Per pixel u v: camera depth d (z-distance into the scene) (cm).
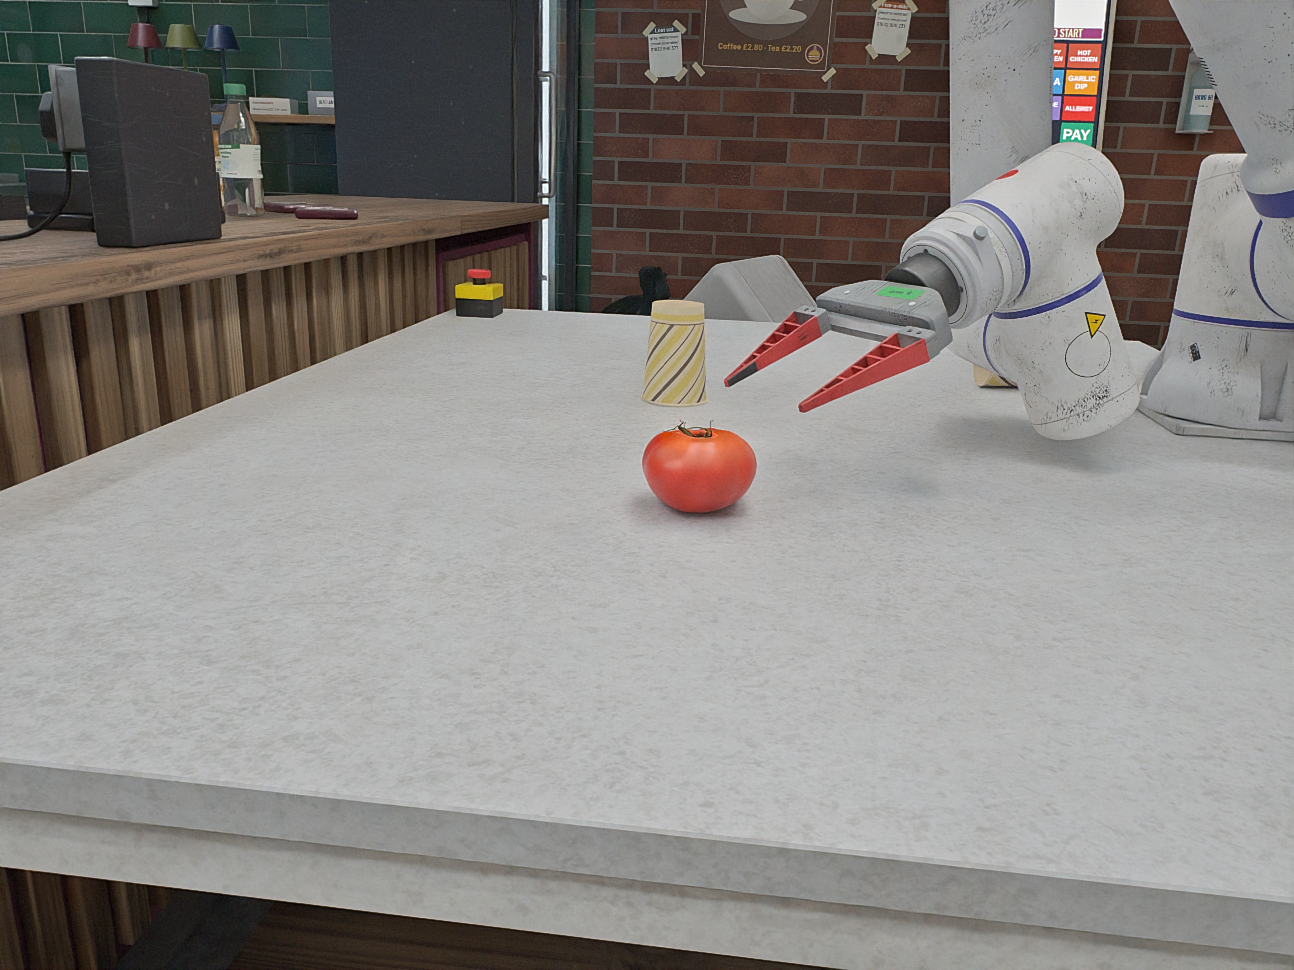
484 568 68.6
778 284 214.5
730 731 49.6
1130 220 322.0
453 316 180.7
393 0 274.5
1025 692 54.4
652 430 106.4
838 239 335.7
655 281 296.3
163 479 84.9
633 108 332.3
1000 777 46.6
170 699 50.7
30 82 356.9
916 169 326.1
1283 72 86.3
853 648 58.8
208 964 134.8
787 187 333.1
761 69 323.6
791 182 332.4
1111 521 82.6
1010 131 99.5
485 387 124.1
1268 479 96.2
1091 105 288.1
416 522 76.9
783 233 337.5
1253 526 82.6
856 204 331.7
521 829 42.8
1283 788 46.5
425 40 276.4
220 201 151.0
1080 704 53.4
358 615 60.8
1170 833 42.9
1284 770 47.9
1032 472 95.8
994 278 86.0
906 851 41.2
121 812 45.3
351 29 278.2
